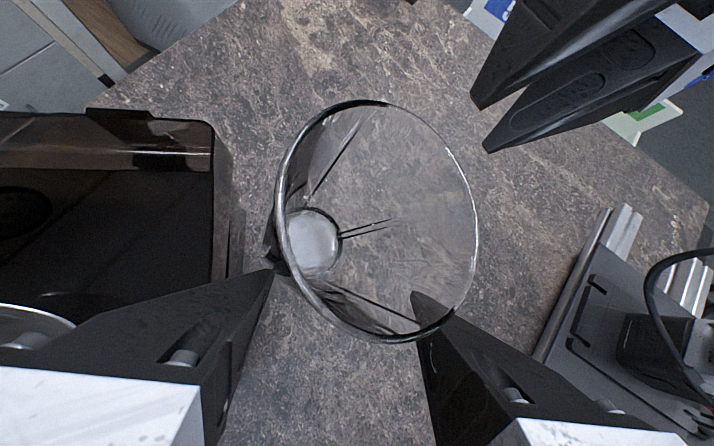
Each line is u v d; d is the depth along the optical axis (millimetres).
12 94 573
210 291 79
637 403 351
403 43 499
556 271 432
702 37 76
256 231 375
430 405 83
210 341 60
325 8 491
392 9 516
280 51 453
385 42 493
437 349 86
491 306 401
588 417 59
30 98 601
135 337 53
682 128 1803
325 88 449
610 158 509
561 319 396
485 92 65
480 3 1029
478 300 400
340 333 359
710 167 1753
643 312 375
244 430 316
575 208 468
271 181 395
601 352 350
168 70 413
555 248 443
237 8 461
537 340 399
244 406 322
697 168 1732
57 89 631
